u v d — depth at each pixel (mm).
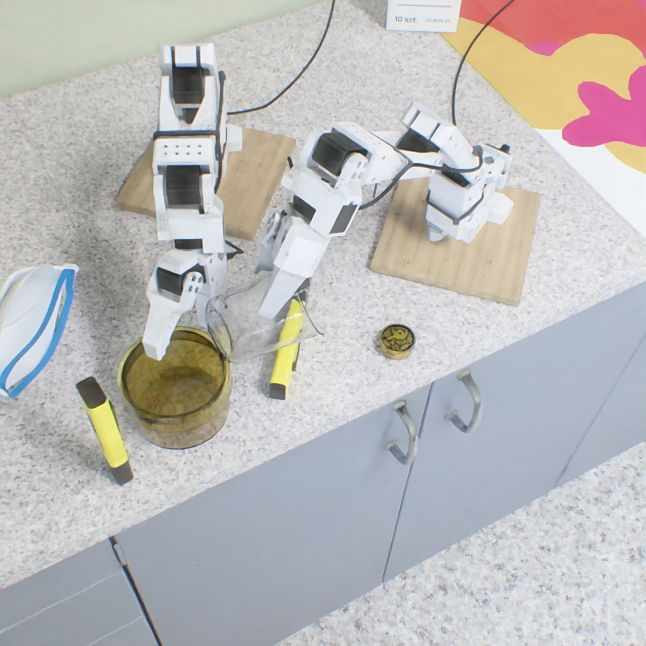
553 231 1044
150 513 840
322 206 699
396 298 977
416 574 1708
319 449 982
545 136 1141
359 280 991
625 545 1757
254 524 1053
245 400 893
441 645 1631
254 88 1184
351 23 1275
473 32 1268
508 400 1181
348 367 921
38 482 834
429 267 988
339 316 960
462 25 1276
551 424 1368
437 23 1252
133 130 1127
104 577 946
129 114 1145
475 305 975
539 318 967
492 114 1166
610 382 1355
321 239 704
